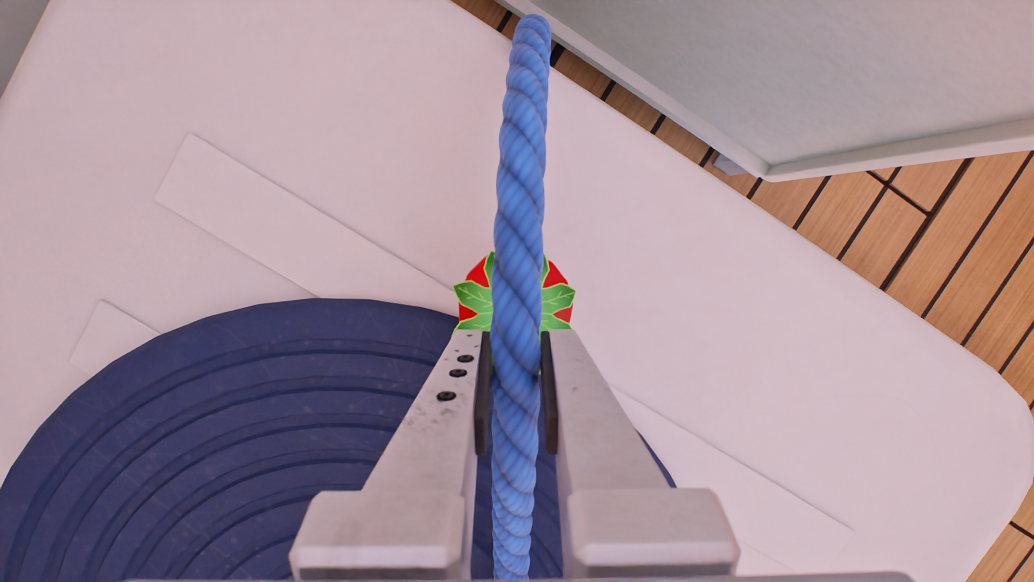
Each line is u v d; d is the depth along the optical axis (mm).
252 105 172
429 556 67
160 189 173
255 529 185
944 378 198
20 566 184
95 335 178
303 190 177
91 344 178
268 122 173
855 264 563
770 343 192
